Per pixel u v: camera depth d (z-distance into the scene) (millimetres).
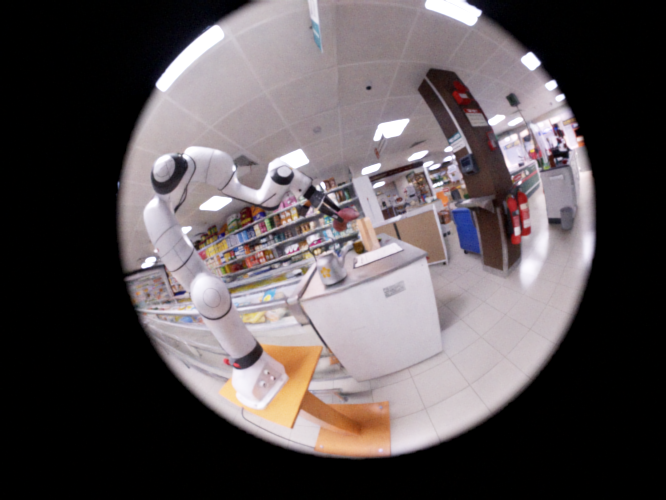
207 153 277
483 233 1313
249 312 633
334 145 2361
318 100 1209
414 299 702
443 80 980
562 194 751
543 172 1035
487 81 1063
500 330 593
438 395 399
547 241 906
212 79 408
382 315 693
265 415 103
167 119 345
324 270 731
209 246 3179
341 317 681
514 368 236
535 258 903
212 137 905
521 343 354
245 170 1833
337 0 227
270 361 272
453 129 1216
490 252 1245
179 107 369
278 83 800
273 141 1559
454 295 1323
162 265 3265
